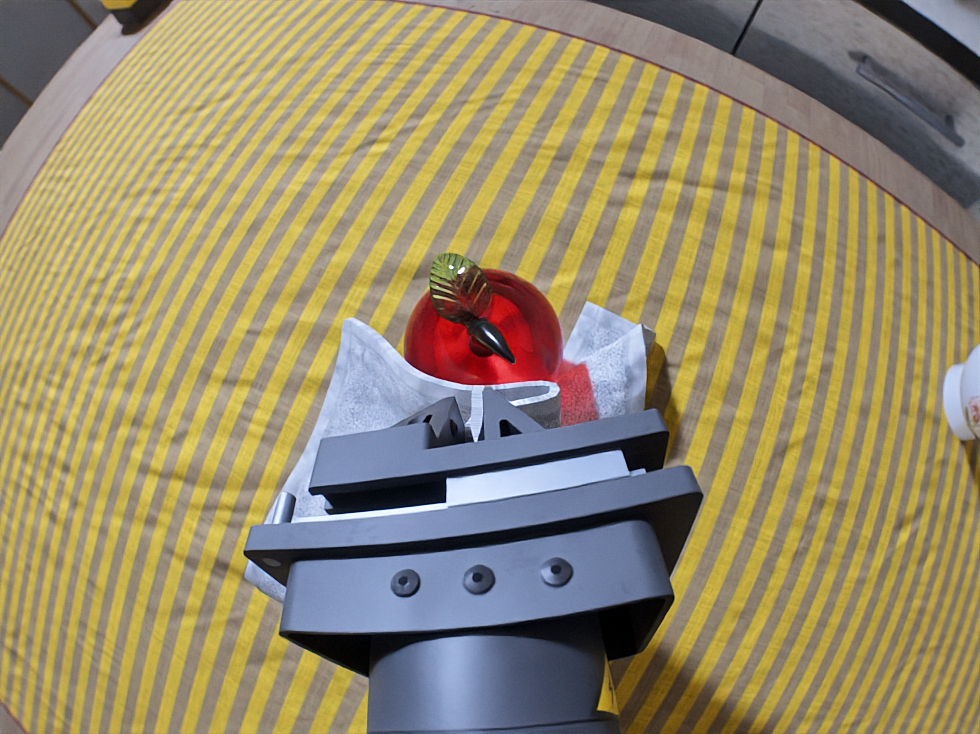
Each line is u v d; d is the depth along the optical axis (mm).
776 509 230
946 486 225
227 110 303
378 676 72
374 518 87
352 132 289
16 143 330
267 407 249
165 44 339
